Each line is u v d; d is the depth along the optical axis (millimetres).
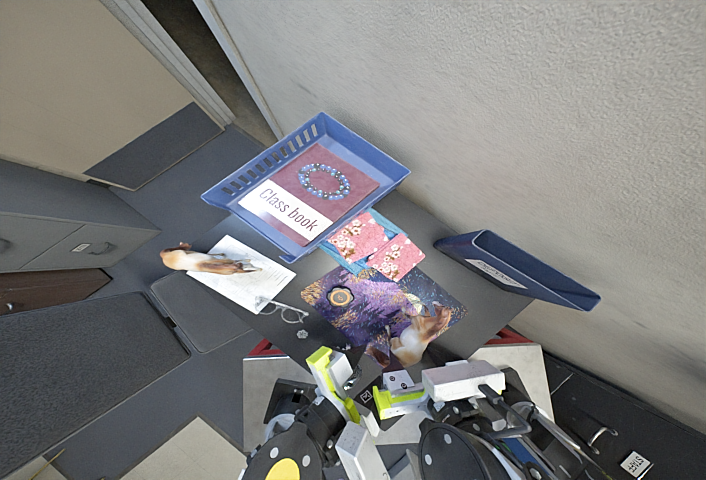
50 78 678
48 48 629
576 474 268
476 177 281
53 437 365
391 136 320
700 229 170
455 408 192
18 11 553
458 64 177
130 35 712
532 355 483
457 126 231
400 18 175
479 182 286
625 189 179
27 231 730
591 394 696
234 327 689
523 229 314
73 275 1004
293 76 346
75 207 877
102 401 440
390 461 1051
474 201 330
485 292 437
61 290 955
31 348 417
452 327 427
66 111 763
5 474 315
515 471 130
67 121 787
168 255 321
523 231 318
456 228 457
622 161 164
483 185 286
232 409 1076
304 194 371
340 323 425
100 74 742
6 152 751
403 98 244
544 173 214
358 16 195
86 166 948
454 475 130
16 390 368
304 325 425
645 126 139
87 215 881
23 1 547
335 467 1046
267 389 469
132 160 1055
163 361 583
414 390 230
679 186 155
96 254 981
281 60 329
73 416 396
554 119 168
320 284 435
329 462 173
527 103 170
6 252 742
